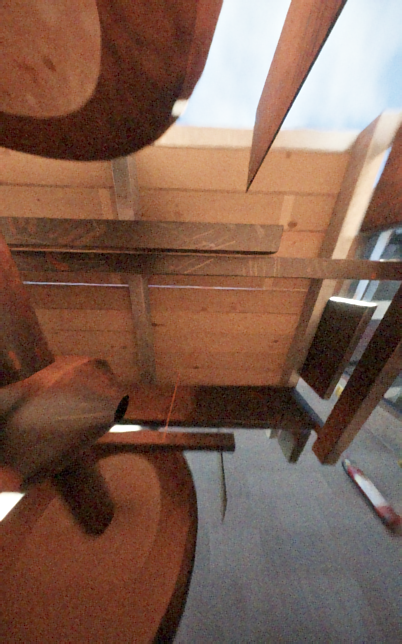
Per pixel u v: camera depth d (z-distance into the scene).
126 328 0.719
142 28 0.175
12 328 0.222
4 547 0.455
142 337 0.659
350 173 0.478
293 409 0.637
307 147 0.472
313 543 1.203
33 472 0.209
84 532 0.458
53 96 0.249
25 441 0.202
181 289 0.647
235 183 0.508
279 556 1.143
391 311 0.369
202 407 0.634
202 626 0.907
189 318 0.699
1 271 0.203
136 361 0.794
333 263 0.357
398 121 0.405
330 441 0.521
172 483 0.606
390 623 0.928
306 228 0.559
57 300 0.666
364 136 0.440
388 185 0.400
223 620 0.924
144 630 0.353
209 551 1.157
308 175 0.500
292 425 0.586
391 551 1.176
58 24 0.177
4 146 0.340
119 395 0.307
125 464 0.666
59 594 0.393
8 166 0.491
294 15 0.225
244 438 1.974
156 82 0.222
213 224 0.276
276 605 0.971
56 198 0.524
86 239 0.285
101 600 0.388
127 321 0.705
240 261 0.355
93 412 0.260
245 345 0.756
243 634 0.890
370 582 1.053
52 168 0.493
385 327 0.380
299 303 0.671
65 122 0.290
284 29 0.254
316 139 0.465
